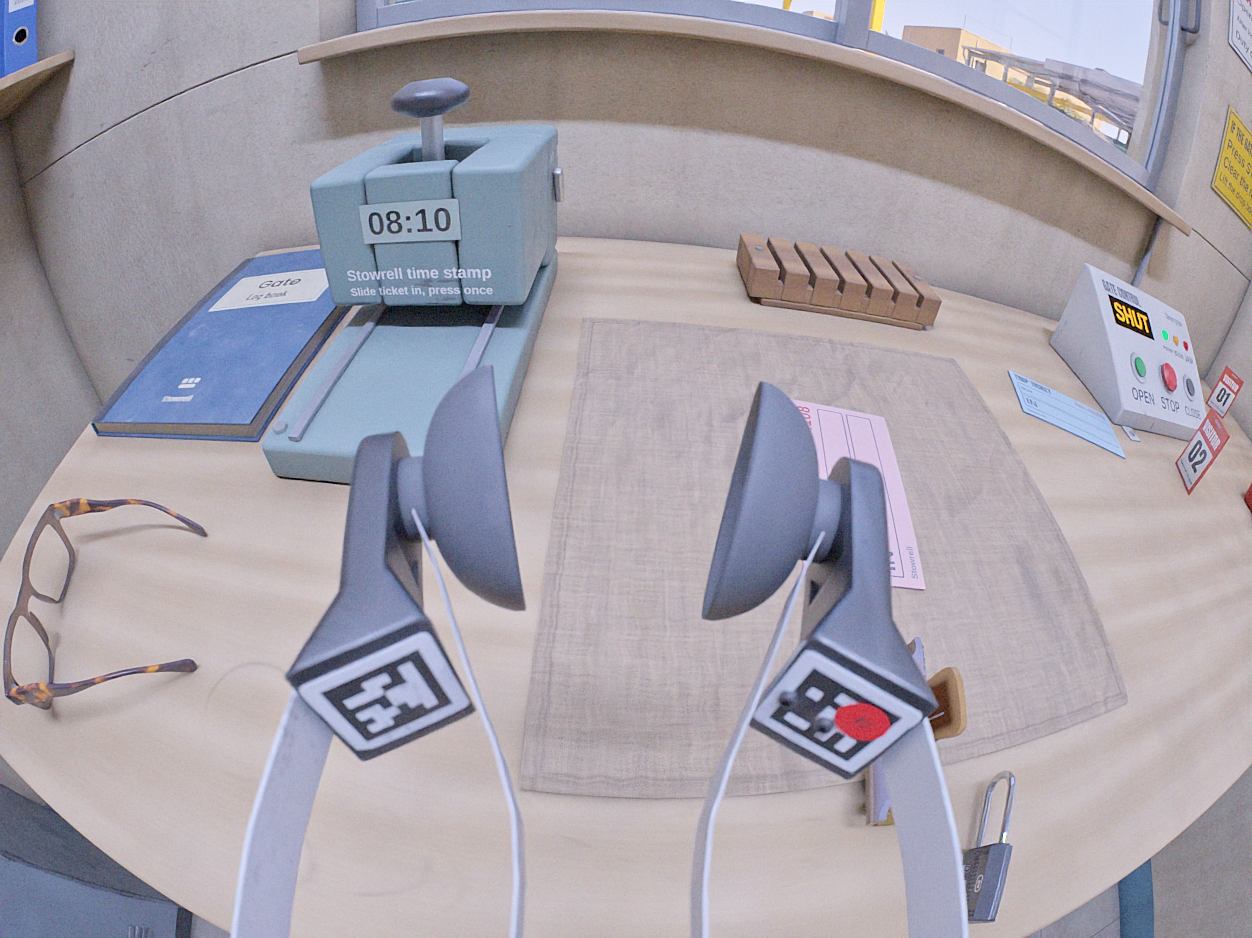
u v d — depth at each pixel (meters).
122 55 0.309
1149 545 0.282
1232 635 0.204
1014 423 0.380
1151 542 0.284
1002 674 0.217
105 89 0.336
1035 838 0.149
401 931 0.131
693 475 0.313
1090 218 0.464
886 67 0.368
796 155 0.492
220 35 0.346
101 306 0.599
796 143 0.482
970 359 0.451
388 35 0.362
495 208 0.295
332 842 0.153
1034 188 0.460
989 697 0.208
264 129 0.452
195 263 0.572
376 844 0.156
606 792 0.183
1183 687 0.187
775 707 0.065
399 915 0.136
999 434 0.365
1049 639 0.230
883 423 0.356
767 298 0.470
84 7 0.214
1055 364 0.477
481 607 0.243
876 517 0.070
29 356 0.526
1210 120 0.265
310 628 0.223
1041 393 0.420
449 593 0.247
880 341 0.451
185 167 0.465
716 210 0.548
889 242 0.552
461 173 0.278
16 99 0.230
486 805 0.176
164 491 0.272
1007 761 0.183
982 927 0.123
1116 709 0.190
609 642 0.234
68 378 0.652
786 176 0.511
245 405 0.312
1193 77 0.246
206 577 0.233
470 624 0.236
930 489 0.315
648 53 0.424
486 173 0.279
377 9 0.430
